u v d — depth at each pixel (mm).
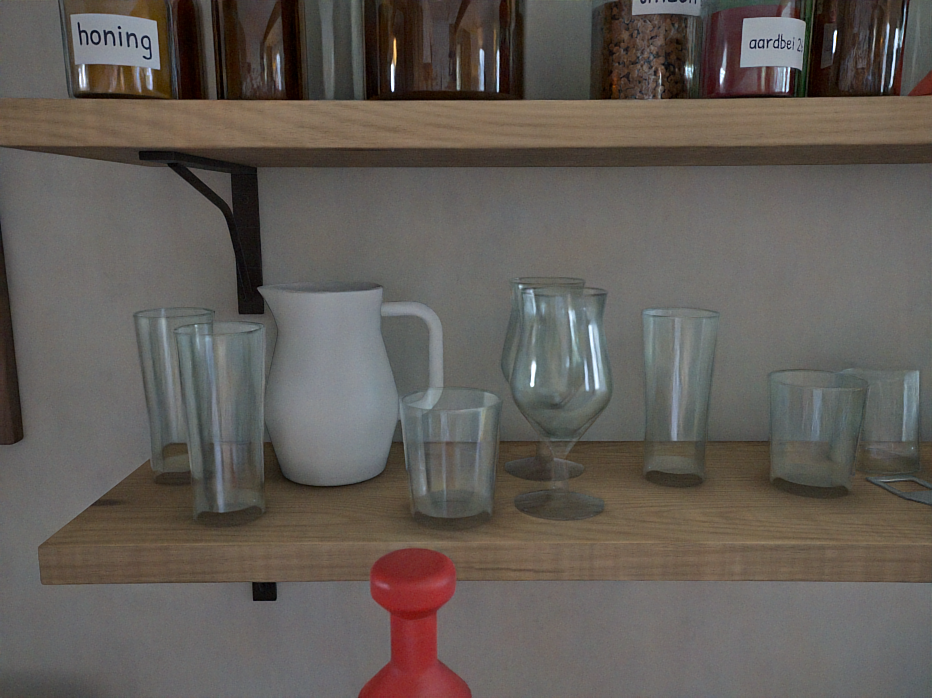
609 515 615
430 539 571
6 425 785
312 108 514
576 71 749
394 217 773
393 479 696
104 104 513
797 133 517
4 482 818
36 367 798
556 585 840
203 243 777
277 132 516
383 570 400
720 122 516
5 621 845
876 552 567
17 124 515
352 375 657
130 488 678
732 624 848
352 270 781
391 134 517
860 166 765
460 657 854
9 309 783
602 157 618
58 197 769
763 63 534
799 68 547
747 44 533
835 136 518
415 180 766
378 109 514
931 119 516
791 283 785
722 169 765
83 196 769
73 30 523
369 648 852
